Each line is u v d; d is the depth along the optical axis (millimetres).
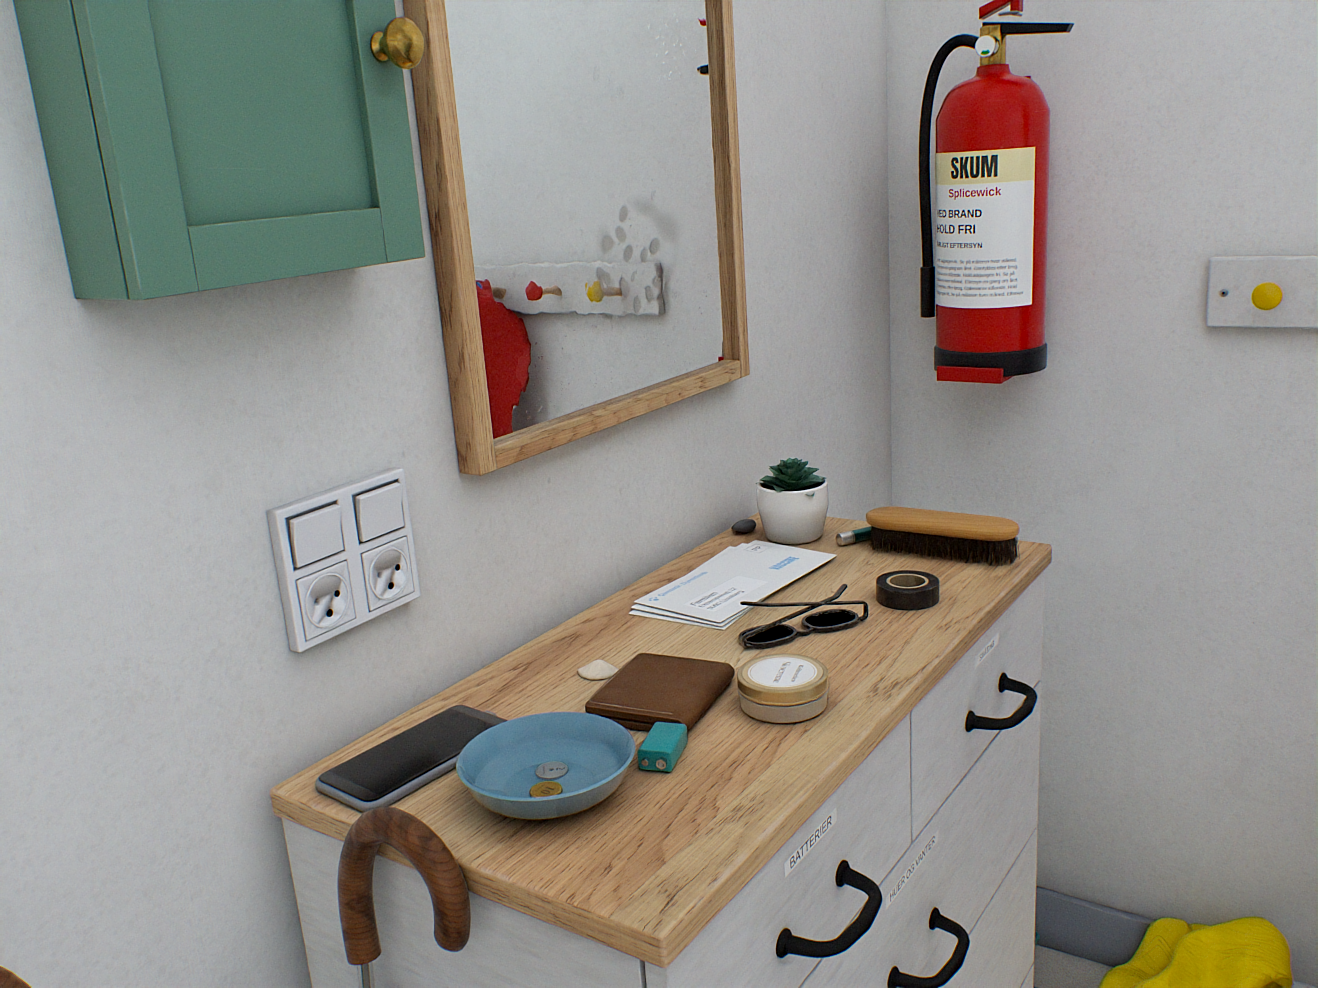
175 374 812
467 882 783
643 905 722
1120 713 1769
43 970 778
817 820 868
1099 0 1522
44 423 741
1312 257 1451
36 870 767
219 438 847
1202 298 1549
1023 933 1389
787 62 1464
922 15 1654
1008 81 1484
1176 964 1624
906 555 1292
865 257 1710
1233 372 1552
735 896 773
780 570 1258
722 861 761
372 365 958
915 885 1060
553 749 899
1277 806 1674
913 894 1058
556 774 867
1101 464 1683
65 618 765
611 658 1082
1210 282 1522
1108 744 1793
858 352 1724
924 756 1044
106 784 802
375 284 952
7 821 748
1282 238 1478
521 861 777
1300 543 1563
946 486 1828
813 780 850
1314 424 1515
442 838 811
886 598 1151
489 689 1036
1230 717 1677
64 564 761
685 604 1183
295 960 957
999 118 1476
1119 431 1656
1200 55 1475
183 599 836
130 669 808
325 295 912
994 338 1555
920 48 1668
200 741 860
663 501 1336
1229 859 1735
